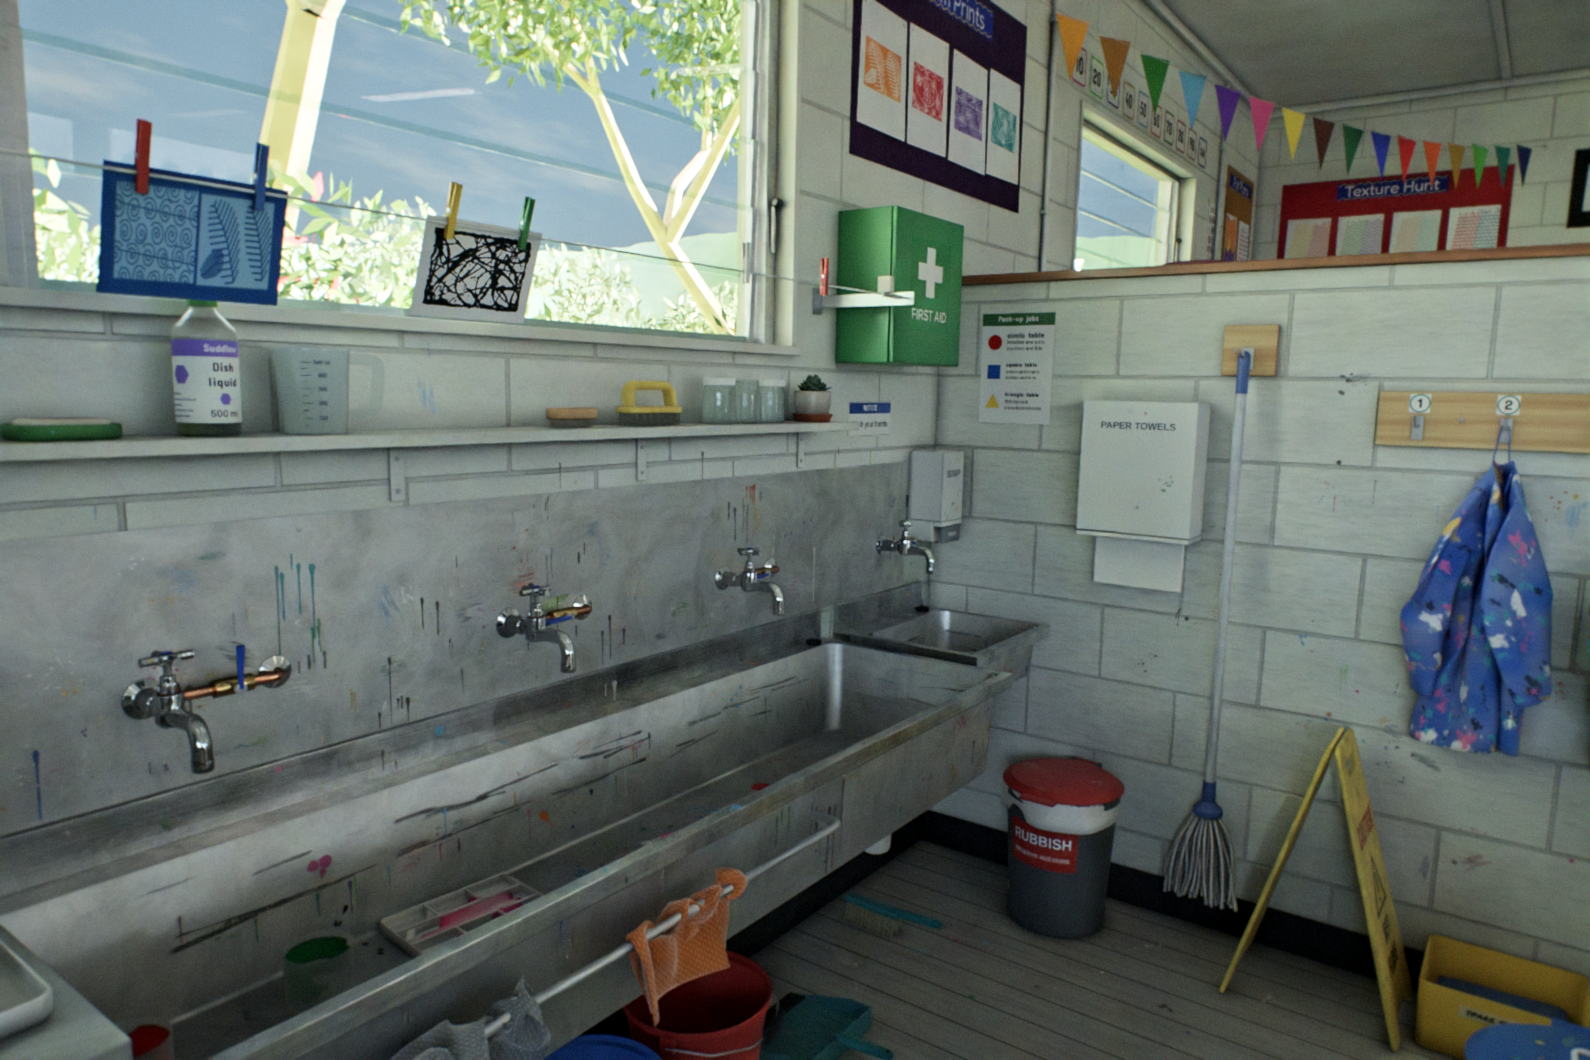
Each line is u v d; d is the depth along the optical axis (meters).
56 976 0.855
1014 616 2.899
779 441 2.386
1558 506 2.147
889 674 2.444
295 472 1.470
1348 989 2.393
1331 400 2.376
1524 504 2.097
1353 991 2.386
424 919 1.600
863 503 2.705
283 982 1.432
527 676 1.848
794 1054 2.115
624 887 1.332
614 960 1.268
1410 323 2.269
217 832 1.405
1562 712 2.179
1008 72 3.132
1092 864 2.562
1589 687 2.147
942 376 2.955
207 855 1.359
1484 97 5.044
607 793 1.944
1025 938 2.590
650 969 1.293
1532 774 2.221
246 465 1.414
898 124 2.645
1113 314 2.650
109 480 1.281
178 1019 1.340
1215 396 2.524
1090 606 2.765
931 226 2.527
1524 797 2.234
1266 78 5.044
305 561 1.494
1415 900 2.378
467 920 1.600
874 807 1.889
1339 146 5.428
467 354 1.682
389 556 1.602
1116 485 2.569
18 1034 0.779
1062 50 3.437
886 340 2.444
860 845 1.866
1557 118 4.887
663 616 2.123
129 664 1.318
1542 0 4.000
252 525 1.427
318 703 1.531
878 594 2.791
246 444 1.279
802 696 2.444
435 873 1.647
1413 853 2.370
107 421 1.191
